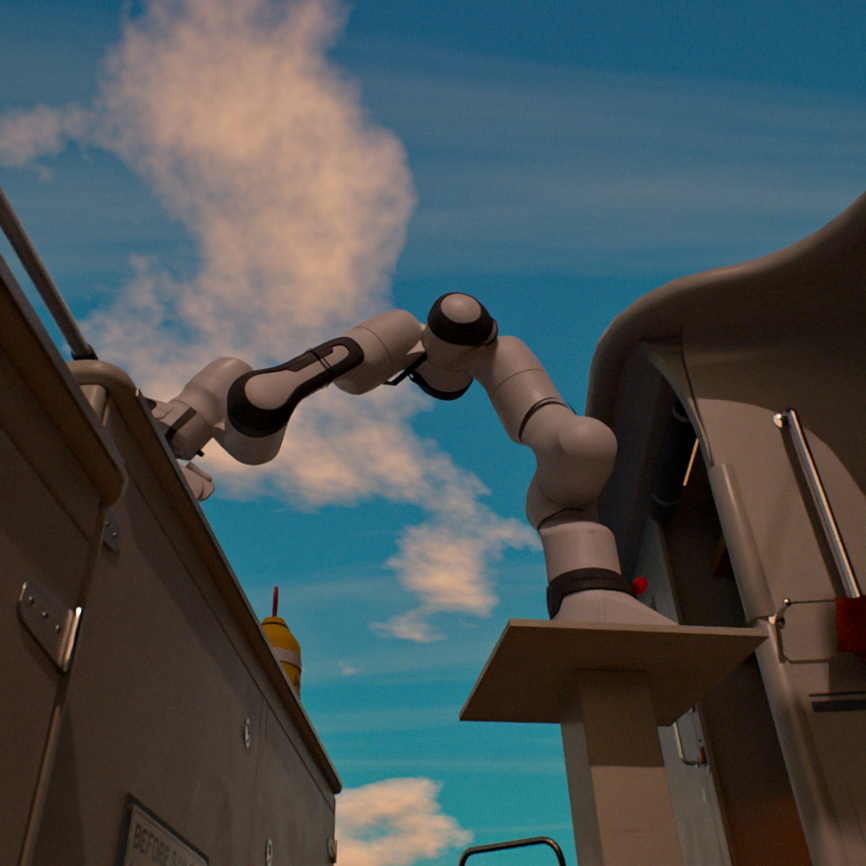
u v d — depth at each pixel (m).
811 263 2.171
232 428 1.350
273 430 1.326
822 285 2.253
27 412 0.465
